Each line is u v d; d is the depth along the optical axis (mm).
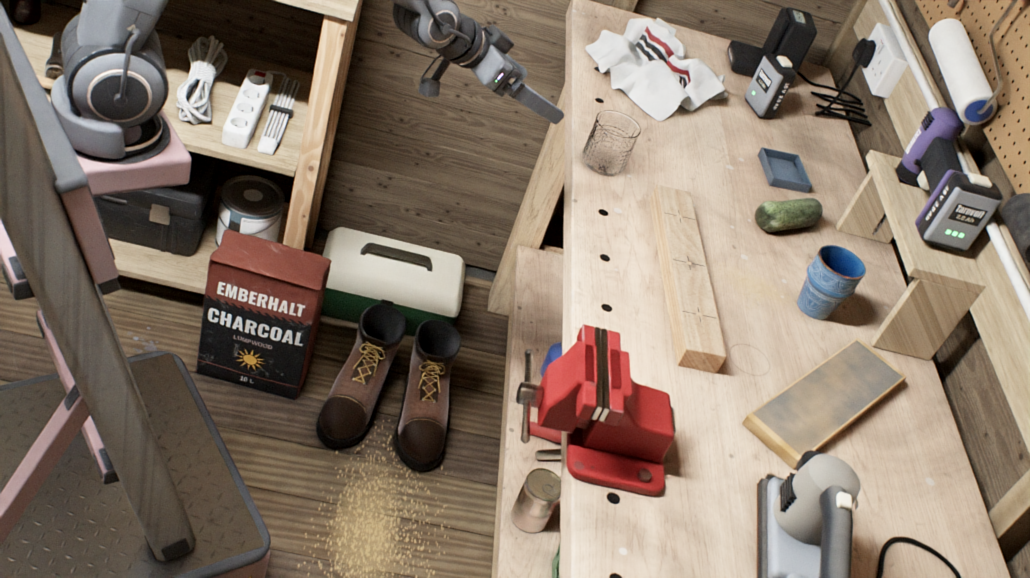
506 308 2881
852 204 1938
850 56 2487
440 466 2462
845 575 1208
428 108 2686
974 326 1760
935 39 1849
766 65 2178
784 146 2157
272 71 2534
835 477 1299
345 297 2654
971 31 1856
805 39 2274
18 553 1831
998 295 1617
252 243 2308
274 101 2445
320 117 2212
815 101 2341
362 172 2822
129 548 1893
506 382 2458
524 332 2501
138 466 1668
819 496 1300
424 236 2952
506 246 2824
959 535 1486
